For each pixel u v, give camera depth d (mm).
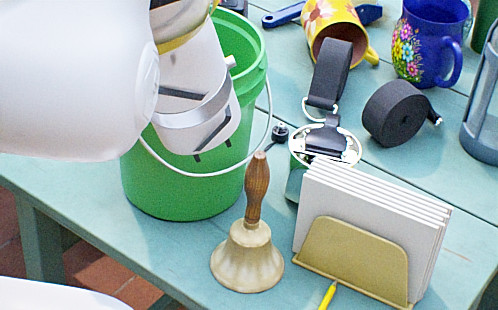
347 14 1157
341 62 1077
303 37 1261
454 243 926
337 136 922
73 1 335
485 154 1036
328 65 1079
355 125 1090
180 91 597
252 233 833
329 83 1079
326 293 846
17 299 467
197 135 662
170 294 860
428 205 798
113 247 886
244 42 902
